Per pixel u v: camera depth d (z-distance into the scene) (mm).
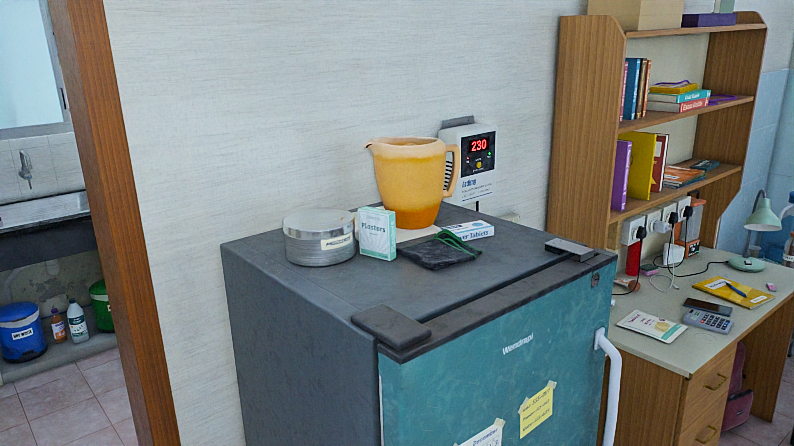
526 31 1816
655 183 2220
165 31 1142
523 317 994
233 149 1291
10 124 3454
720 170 2514
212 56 1212
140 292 1228
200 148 1242
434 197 1284
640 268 2512
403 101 1567
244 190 1331
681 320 2129
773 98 3245
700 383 1920
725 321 2088
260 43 1272
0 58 3349
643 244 2633
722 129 2607
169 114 1185
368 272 1092
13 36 3363
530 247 1191
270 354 1175
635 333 2050
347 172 1505
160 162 1196
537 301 1010
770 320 2632
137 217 1188
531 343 1029
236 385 1443
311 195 1451
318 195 1464
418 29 1542
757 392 2750
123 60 1107
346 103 1452
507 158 1903
